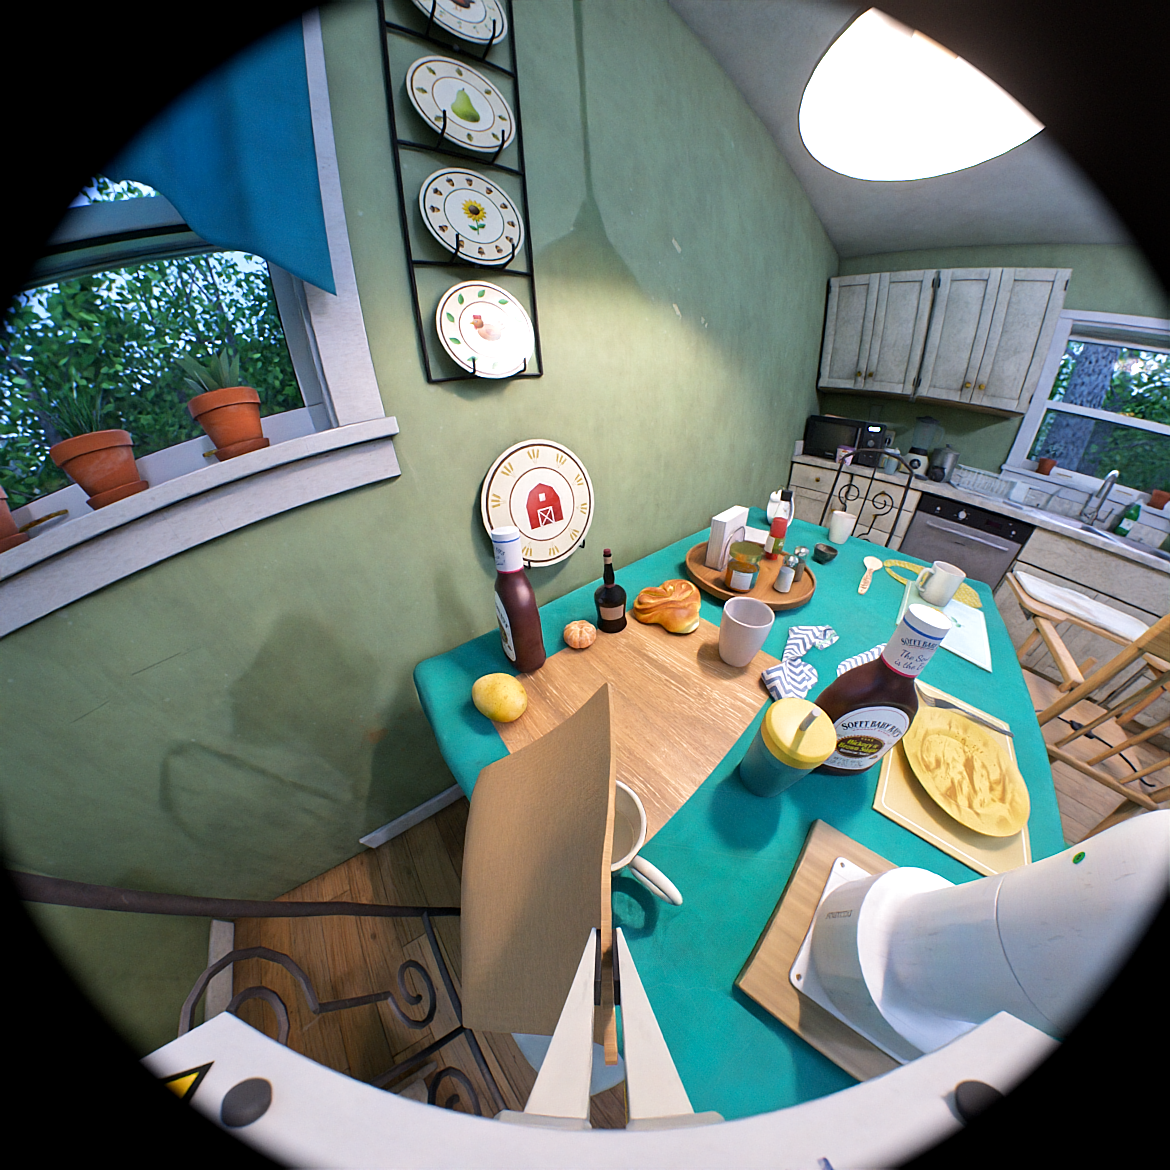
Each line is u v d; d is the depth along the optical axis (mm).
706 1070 93
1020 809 160
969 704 307
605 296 529
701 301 695
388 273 296
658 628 556
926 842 190
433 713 402
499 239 337
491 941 140
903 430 1414
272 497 327
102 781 204
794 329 1110
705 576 655
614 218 437
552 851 157
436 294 354
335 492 390
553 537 694
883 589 606
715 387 906
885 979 85
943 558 1172
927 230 673
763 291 846
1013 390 726
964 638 419
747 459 1267
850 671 254
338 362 309
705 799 291
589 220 415
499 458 555
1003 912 52
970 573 1069
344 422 353
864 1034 82
